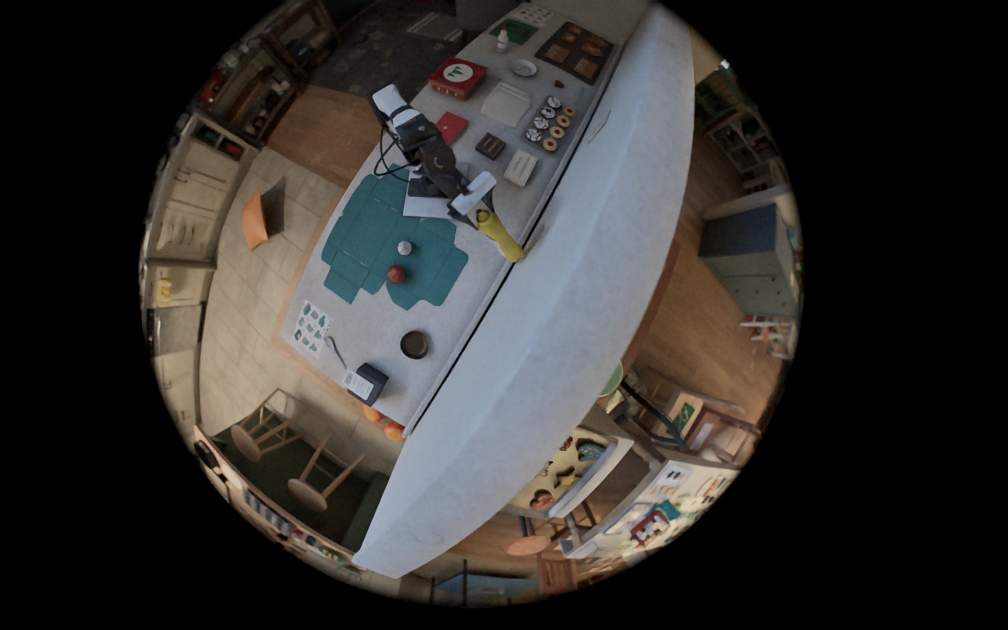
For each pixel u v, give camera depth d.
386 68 1.633
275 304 1.590
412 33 1.645
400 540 0.236
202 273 1.403
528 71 0.839
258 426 1.267
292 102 1.630
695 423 1.163
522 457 0.241
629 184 0.247
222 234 1.603
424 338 0.812
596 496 1.552
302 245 1.600
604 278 0.245
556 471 0.462
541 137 0.846
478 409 0.296
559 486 0.451
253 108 1.379
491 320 0.614
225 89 0.829
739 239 1.126
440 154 0.388
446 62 0.787
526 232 0.768
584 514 1.546
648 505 0.783
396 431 1.453
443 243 0.834
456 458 0.241
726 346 1.581
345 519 1.053
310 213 1.605
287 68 1.449
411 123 0.440
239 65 0.819
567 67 0.851
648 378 1.579
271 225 1.603
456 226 0.835
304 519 0.836
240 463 0.868
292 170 1.613
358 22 1.656
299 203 1.607
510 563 1.525
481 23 1.087
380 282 0.832
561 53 0.845
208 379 1.570
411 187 0.817
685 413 1.114
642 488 0.837
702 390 1.574
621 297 0.245
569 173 0.672
